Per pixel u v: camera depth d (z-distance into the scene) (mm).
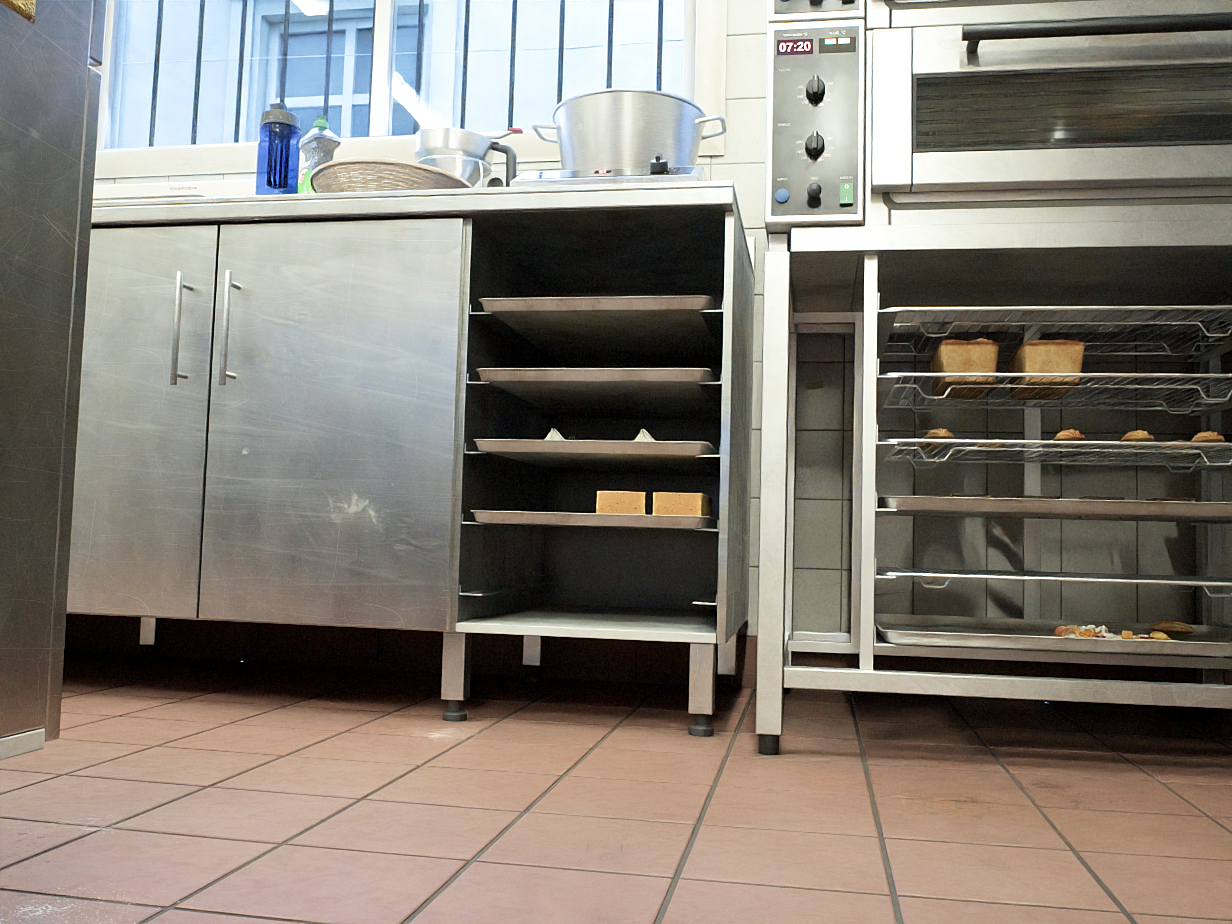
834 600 2363
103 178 2758
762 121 2470
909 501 1648
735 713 2024
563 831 1184
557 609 2251
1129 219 1626
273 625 2580
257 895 946
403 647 2519
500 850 1106
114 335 1989
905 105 1658
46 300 799
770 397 1671
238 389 1937
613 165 2077
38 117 787
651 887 1002
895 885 1028
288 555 1896
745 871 1058
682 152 2117
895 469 2361
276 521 1905
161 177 2731
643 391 1952
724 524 1787
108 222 1989
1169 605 2243
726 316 1812
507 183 2373
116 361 1984
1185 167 1579
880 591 2348
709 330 1984
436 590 1844
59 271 812
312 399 1910
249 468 1922
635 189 1815
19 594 776
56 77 804
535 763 1532
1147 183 1606
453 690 1857
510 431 2161
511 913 923
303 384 1915
